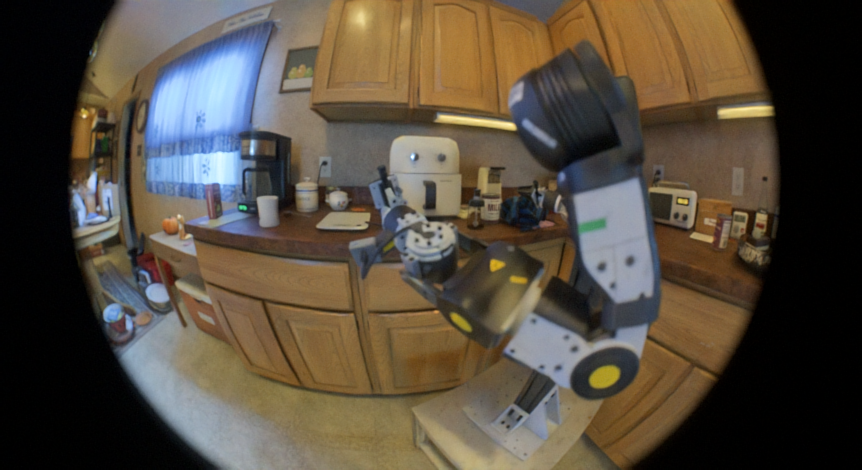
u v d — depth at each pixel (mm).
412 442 343
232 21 816
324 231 583
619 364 53
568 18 748
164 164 728
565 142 131
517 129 158
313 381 497
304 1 956
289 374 474
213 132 834
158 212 742
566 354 86
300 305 493
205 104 787
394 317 542
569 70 108
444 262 205
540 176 1319
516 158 1275
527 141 151
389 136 1127
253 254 461
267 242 456
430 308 583
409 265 205
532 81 139
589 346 78
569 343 88
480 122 950
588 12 597
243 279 448
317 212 834
